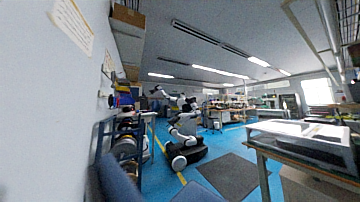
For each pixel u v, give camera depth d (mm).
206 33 1931
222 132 2582
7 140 205
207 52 2652
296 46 2422
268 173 1091
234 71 4278
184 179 1024
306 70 4271
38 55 257
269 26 1774
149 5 1369
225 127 3193
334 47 923
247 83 6963
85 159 563
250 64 3521
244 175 1067
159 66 3596
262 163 598
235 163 1280
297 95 4677
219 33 1936
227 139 2136
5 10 188
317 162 450
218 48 2465
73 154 442
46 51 278
